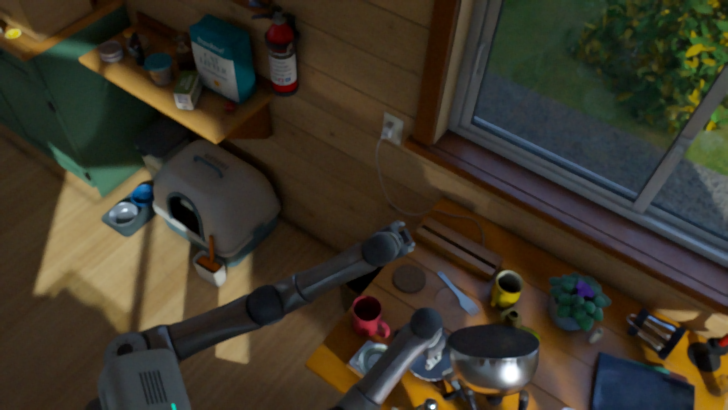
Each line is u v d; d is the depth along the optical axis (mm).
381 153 2032
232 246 2502
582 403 1548
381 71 1767
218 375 2338
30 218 2788
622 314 1712
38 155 3035
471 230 1885
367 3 1624
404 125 1863
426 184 1993
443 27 1498
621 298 1744
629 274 1694
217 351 2400
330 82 1947
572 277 1643
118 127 2727
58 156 2821
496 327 1548
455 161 1798
